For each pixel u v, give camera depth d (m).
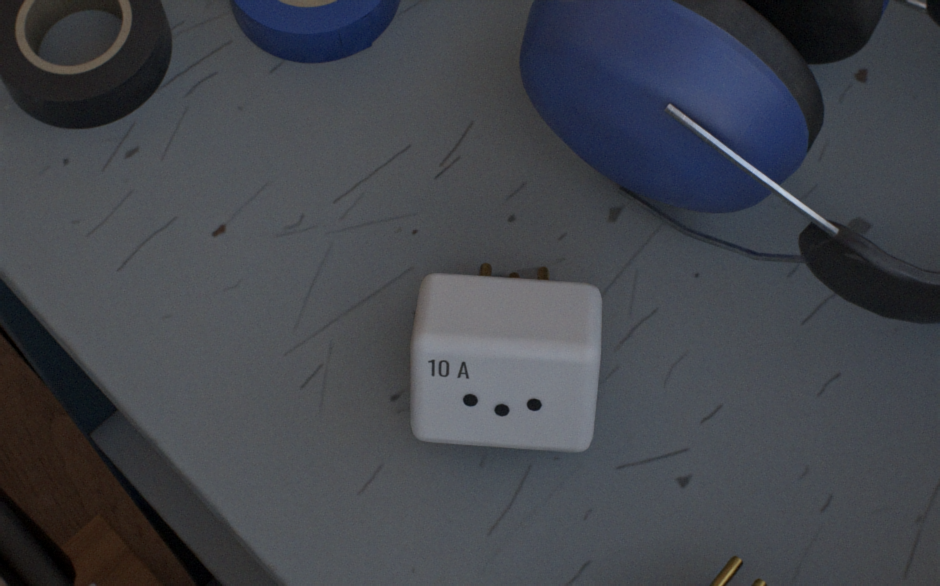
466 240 0.540
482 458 0.511
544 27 0.496
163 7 0.577
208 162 0.553
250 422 0.517
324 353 0.526
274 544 0.502
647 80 0.476
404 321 0.530
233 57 0.569
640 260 0.537
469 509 0.505
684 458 0.510
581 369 0.470
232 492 0.508
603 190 0.547
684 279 0.534
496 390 0.477
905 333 0.525
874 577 0.495
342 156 0.553
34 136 0.558
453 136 0.556
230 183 0.550
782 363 0.522
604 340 0.526
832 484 0.506
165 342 0.528
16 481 1.450
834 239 0.492
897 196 0.544
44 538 1.156
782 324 0.527
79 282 0.537
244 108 0.561
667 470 0.509
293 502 0.507
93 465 1.455
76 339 0.529
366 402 0.519
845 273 0.501
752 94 0.479
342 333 0.528
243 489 0.509
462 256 0.538
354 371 0.523
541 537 0.501
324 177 0.550
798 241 0.511
